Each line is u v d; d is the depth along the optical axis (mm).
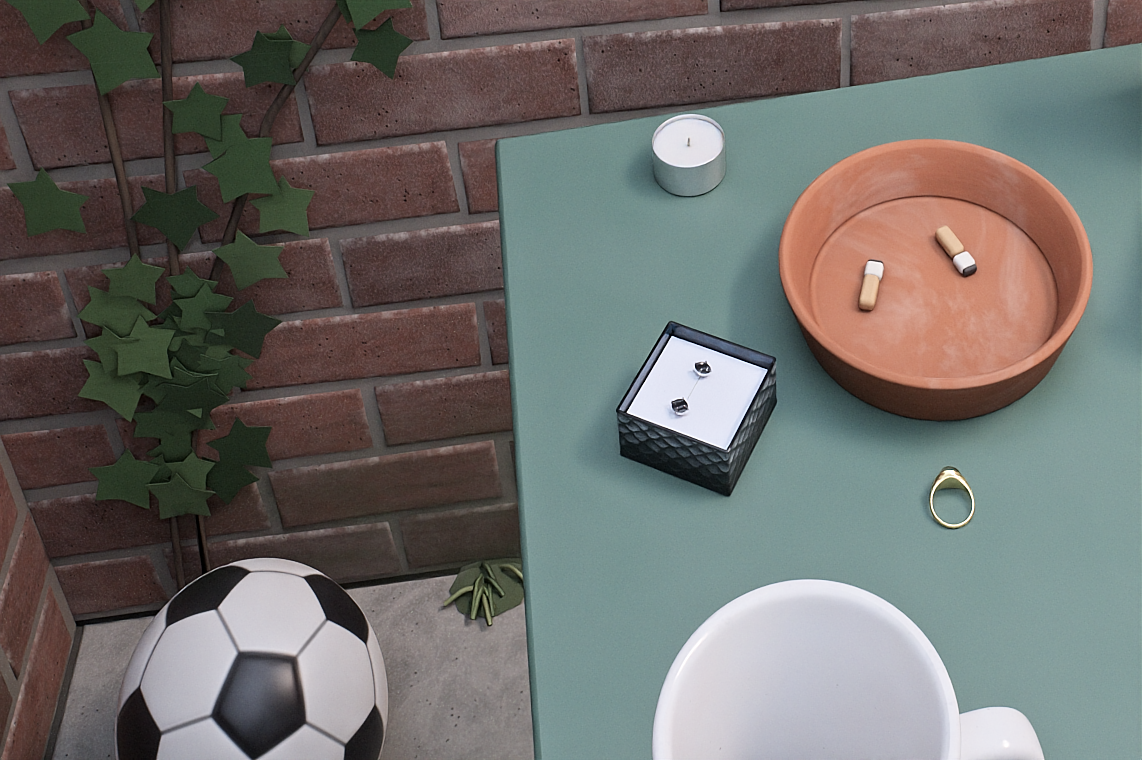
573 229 754
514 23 1204
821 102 830
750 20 1243
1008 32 1292
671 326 678
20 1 1101
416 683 1433
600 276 731
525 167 787
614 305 718
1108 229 762
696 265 738
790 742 486
